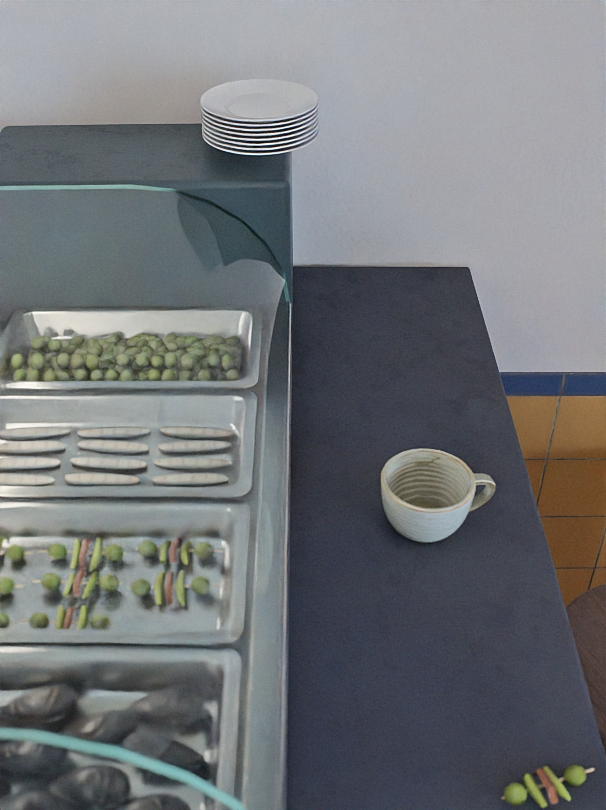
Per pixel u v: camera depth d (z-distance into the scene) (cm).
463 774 78.8
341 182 140.1
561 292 151.8
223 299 121.4
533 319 155.0
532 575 96.5
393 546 99.9
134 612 86.4
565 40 126.9
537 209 142.7
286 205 113.3
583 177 139.4
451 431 115.1
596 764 79.3
